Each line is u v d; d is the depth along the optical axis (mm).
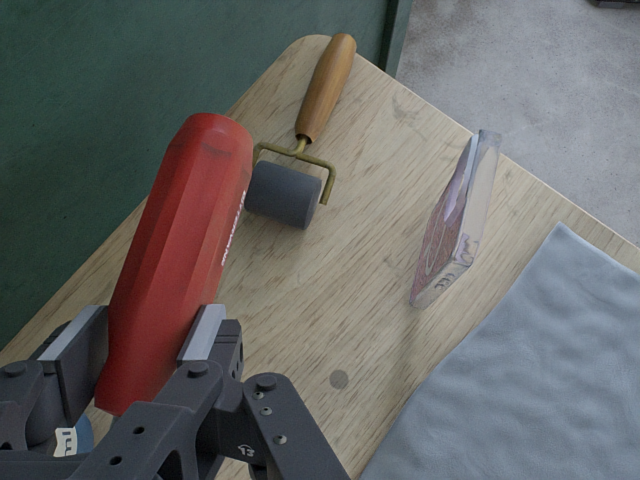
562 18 1292
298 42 484
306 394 404
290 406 131
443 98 1245
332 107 441
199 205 188
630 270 417
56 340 166
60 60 423
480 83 1253
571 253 422
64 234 574
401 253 430
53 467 116
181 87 576
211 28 553
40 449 150
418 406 395
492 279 423
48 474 115
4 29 367
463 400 395
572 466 382
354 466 390
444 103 1242
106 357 187
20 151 449
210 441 145
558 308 411
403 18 951
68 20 405
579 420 389
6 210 480
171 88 563
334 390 404
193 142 193
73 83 449
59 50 416
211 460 144
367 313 419
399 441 390
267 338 416
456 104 1240
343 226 438
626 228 1152
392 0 888
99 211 600
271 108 467
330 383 406
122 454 110
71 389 162
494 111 1233
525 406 391
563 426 388
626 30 1279
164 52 517
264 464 140
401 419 393
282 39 687
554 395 393
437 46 1281
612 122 1218
